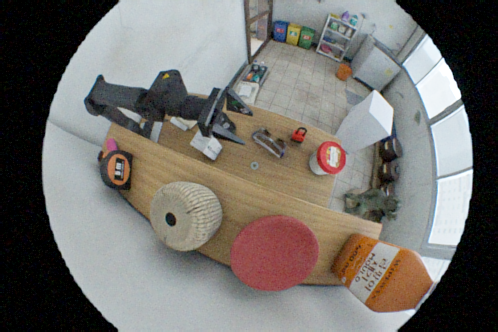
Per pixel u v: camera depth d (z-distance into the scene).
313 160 0.453
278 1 0.992
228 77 1.383
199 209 0.108
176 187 0.110
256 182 0.495
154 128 0.530
